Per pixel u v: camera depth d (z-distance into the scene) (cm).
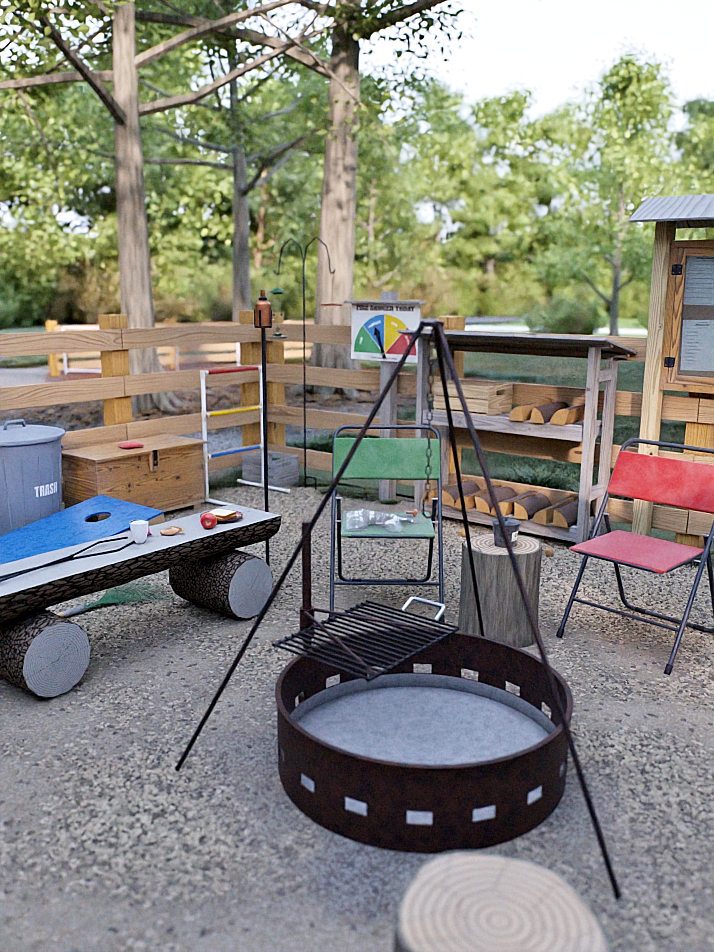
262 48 1144.1
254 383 667.3
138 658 339.0
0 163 3822.3
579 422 486.3
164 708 298.2
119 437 569.6
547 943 137.3
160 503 550.0
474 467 678.6
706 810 238.9
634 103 2522.4
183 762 257.2
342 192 1146.2
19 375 1527.7
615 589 422.3
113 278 3996.0
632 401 486.2
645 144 2541.8
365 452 399.7
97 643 354.2
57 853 218.7
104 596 403.5
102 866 214.5
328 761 224.9
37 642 294.6
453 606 398.9
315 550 484.6
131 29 951.0
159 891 205.5
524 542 358.9
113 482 518.0
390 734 274.3
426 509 550.0
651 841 225.4
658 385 463.7
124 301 1012.4
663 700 305.3
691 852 220.6
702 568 331.3
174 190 4298.0
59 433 473.4
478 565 345.6
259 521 382.7
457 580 435.4
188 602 402.7
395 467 397.4
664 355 461.0
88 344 539.8
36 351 511.5
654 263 453.3
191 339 606.8
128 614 387.0
